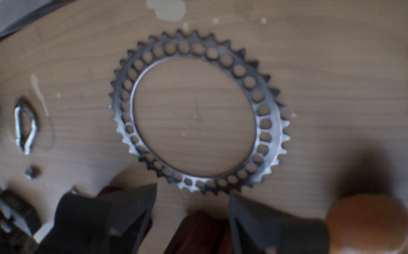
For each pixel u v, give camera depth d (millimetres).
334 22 158
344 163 206
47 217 478
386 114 172
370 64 161
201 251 253
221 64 204
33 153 374
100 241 81
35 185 427
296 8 163
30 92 305
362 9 145
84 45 240
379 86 165
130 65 230
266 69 194
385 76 160
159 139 264
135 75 237
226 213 282
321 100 189
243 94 210
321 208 236
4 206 472
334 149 204
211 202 282
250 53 192
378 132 182
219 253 240
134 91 246
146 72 231
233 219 146
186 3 188
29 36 260
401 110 165
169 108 242
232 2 177
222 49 195
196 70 214
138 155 281
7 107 346
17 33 265
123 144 285
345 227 174
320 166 216
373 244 156
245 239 131
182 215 309
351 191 216
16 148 393
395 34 142
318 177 222
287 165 227
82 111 284
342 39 161
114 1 206
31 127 342
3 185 512
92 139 301
